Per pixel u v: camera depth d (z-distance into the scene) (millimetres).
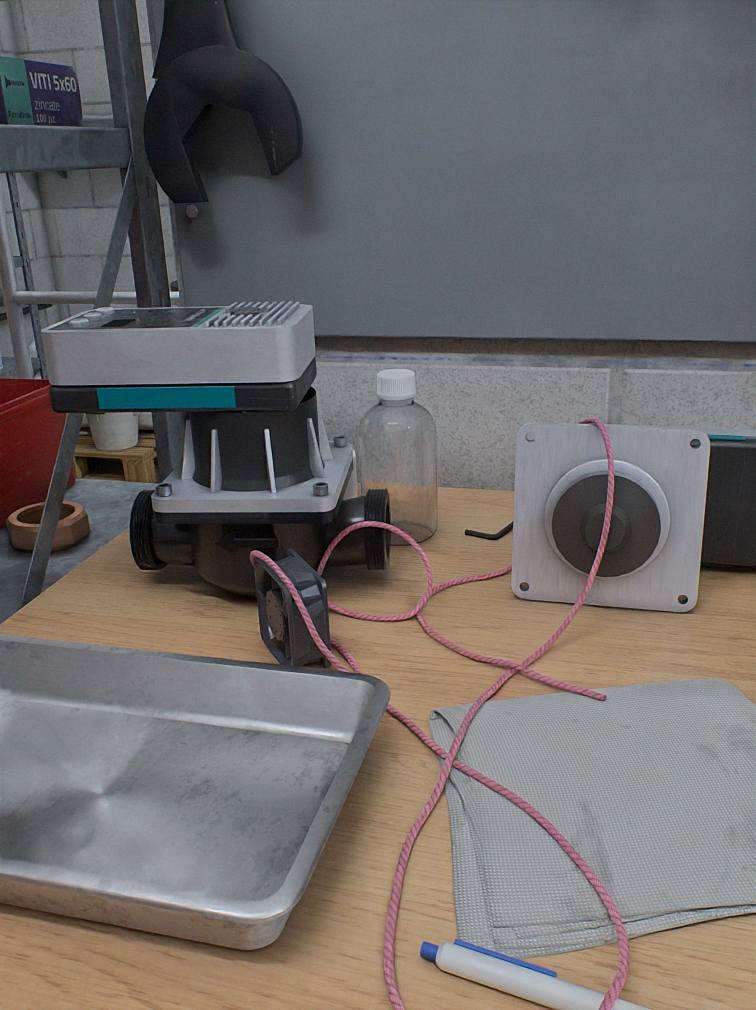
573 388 788
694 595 599
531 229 738
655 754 457
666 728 476
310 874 351
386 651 572
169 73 729
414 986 342
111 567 705
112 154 770
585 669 544
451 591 646
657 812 417
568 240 734
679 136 687
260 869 396
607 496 564
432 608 623
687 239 711
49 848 413
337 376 839
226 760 469
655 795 428
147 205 824
